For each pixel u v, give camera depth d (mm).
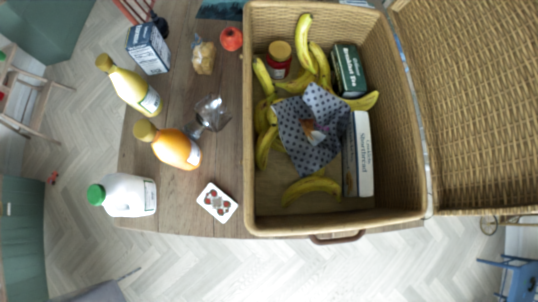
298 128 487
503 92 195
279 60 488
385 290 1112
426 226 1191
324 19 450
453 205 285
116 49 1522
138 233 1220
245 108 354
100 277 1148
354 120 451
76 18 1463
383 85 446
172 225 519
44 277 1098
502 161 201
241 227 517
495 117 212
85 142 1354
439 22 293
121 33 1559
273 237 511
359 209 503
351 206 501
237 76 602
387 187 445
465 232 1159
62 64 1528
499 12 171
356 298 1112
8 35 972
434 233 1176
